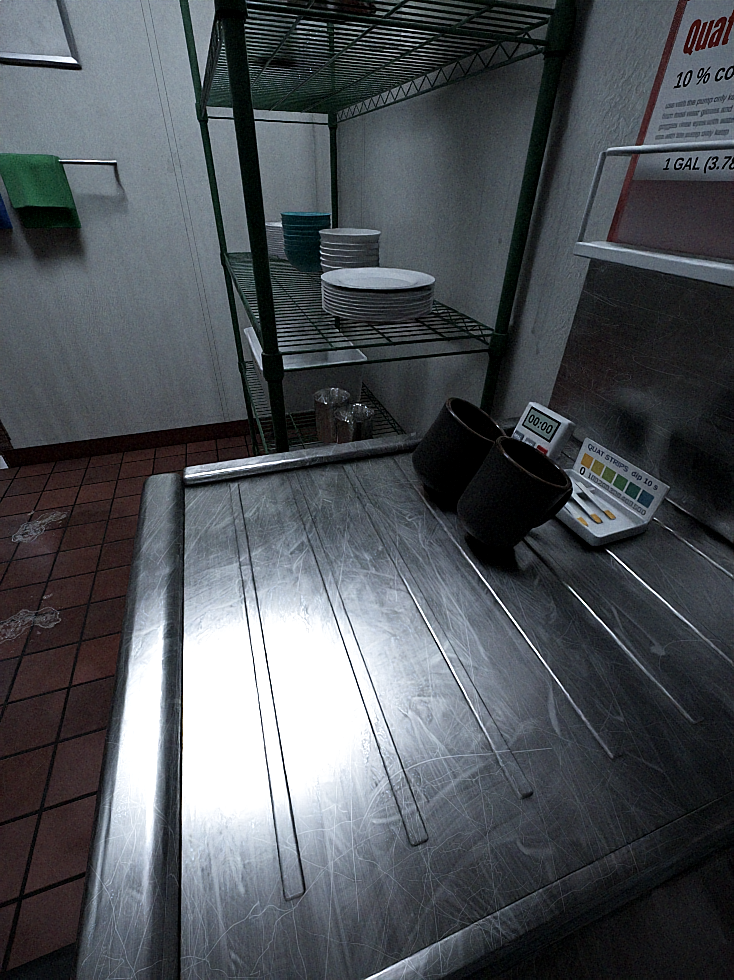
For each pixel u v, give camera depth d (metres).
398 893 0.236
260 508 0.509
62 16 1.418
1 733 1.144
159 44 1.527
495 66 0.700
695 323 0.460
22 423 2.075
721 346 0.440
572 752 0.297
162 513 0.475
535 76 0.658
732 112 0.296
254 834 0.256
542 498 0.392
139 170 1.698
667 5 0.471
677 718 0.317
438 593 0.409
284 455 0.579
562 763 0.291
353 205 1.505
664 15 0.476
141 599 0.378
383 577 0.424
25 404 2.033
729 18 0.287
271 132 1.762
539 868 0.246
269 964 0.214
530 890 0.238
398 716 0.314
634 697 0.329
